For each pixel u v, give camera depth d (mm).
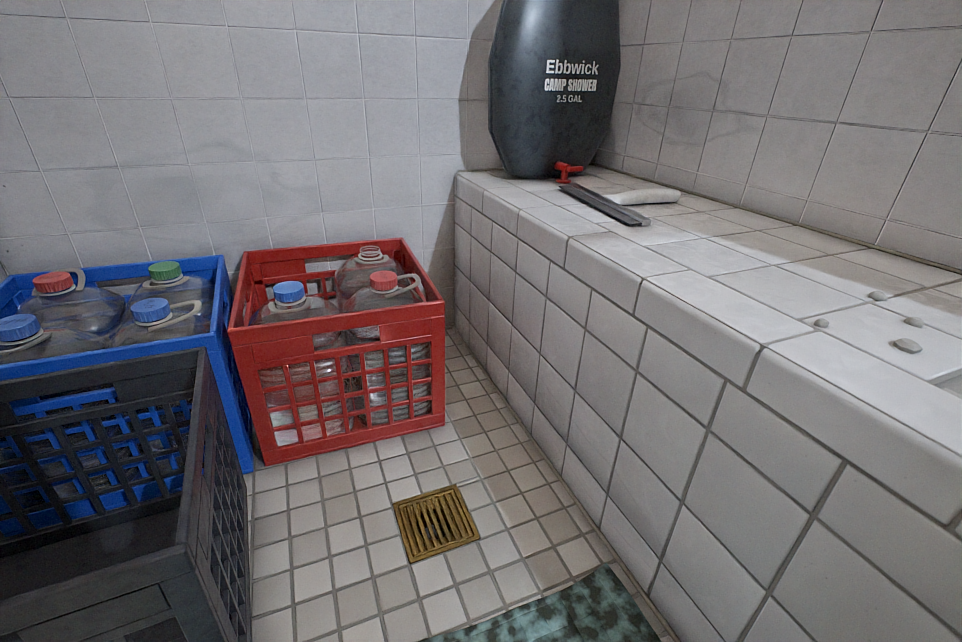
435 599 600
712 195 851
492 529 694
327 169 924
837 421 342
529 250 753
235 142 843
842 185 649
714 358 439
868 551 337
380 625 570
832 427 346
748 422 415
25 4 665
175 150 814
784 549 402
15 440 559
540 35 816
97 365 563
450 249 1114
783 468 390
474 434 875
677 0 852
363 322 718
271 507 716
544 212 746
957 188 538
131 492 656
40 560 618
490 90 866
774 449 395
